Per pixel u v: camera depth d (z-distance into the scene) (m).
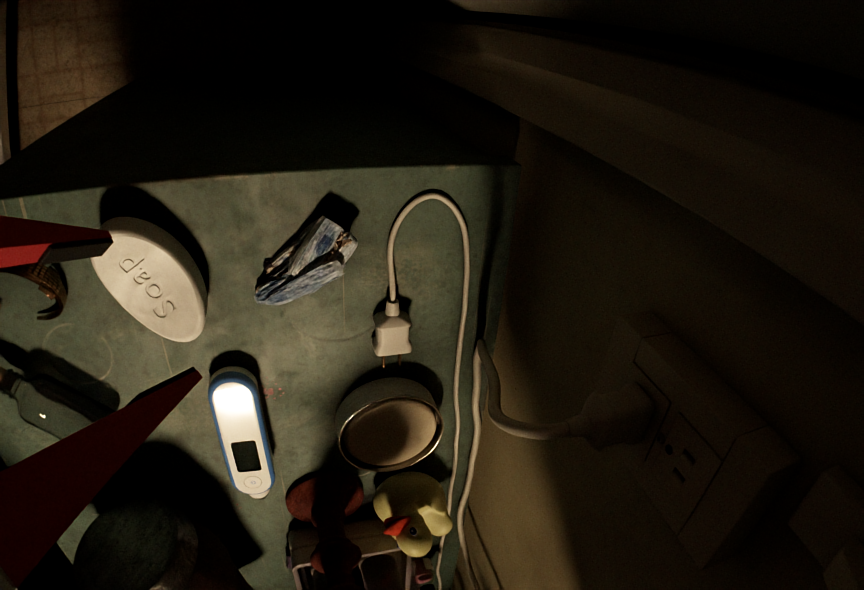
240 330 0.362
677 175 0.213
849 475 0.151
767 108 0.166
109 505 0.410
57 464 0.107
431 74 0.538
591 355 0.326
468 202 0.363
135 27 0.860
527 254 0.402
